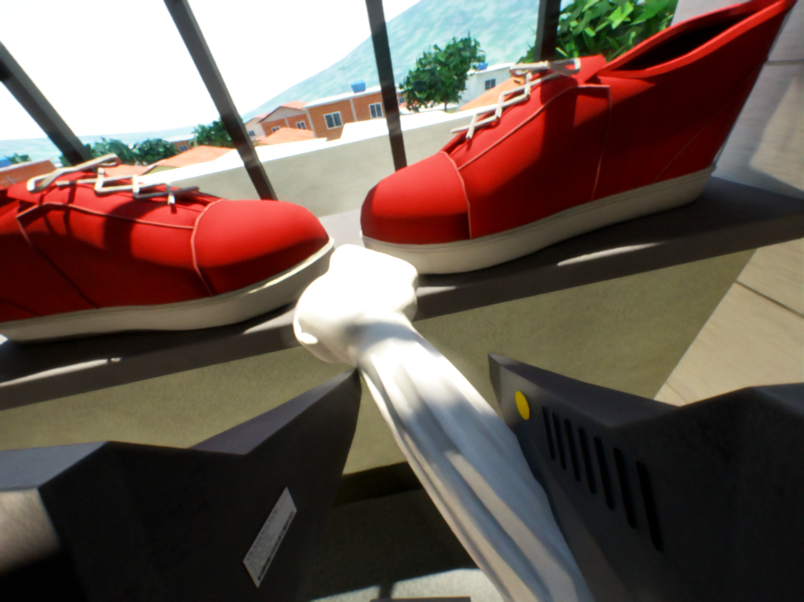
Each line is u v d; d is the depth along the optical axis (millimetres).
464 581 275
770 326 231
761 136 212
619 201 199
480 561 68
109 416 255
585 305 244
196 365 203
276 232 187
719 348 272
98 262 172
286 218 194
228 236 179
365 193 1723
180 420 271
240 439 55
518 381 73
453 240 184
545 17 214
